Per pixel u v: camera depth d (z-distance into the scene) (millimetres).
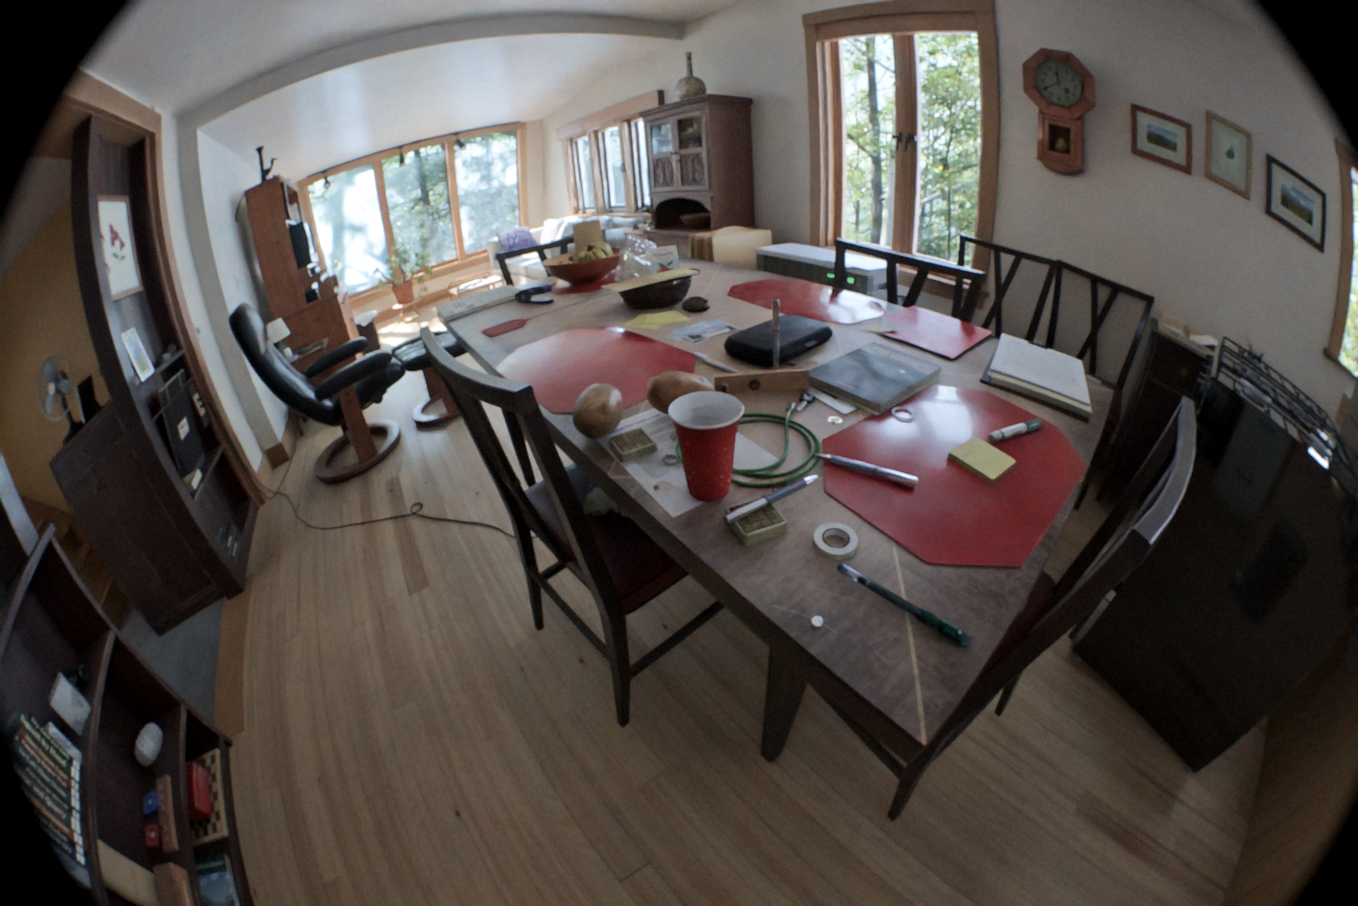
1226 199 648
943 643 359
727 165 2558
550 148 4684
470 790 872
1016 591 390
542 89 3331
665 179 2902
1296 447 313
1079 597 314
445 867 698
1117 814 587
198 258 1320
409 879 651
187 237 1183
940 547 448
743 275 1469
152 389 1001
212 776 626
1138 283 1226
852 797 840
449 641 1240
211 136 1086
